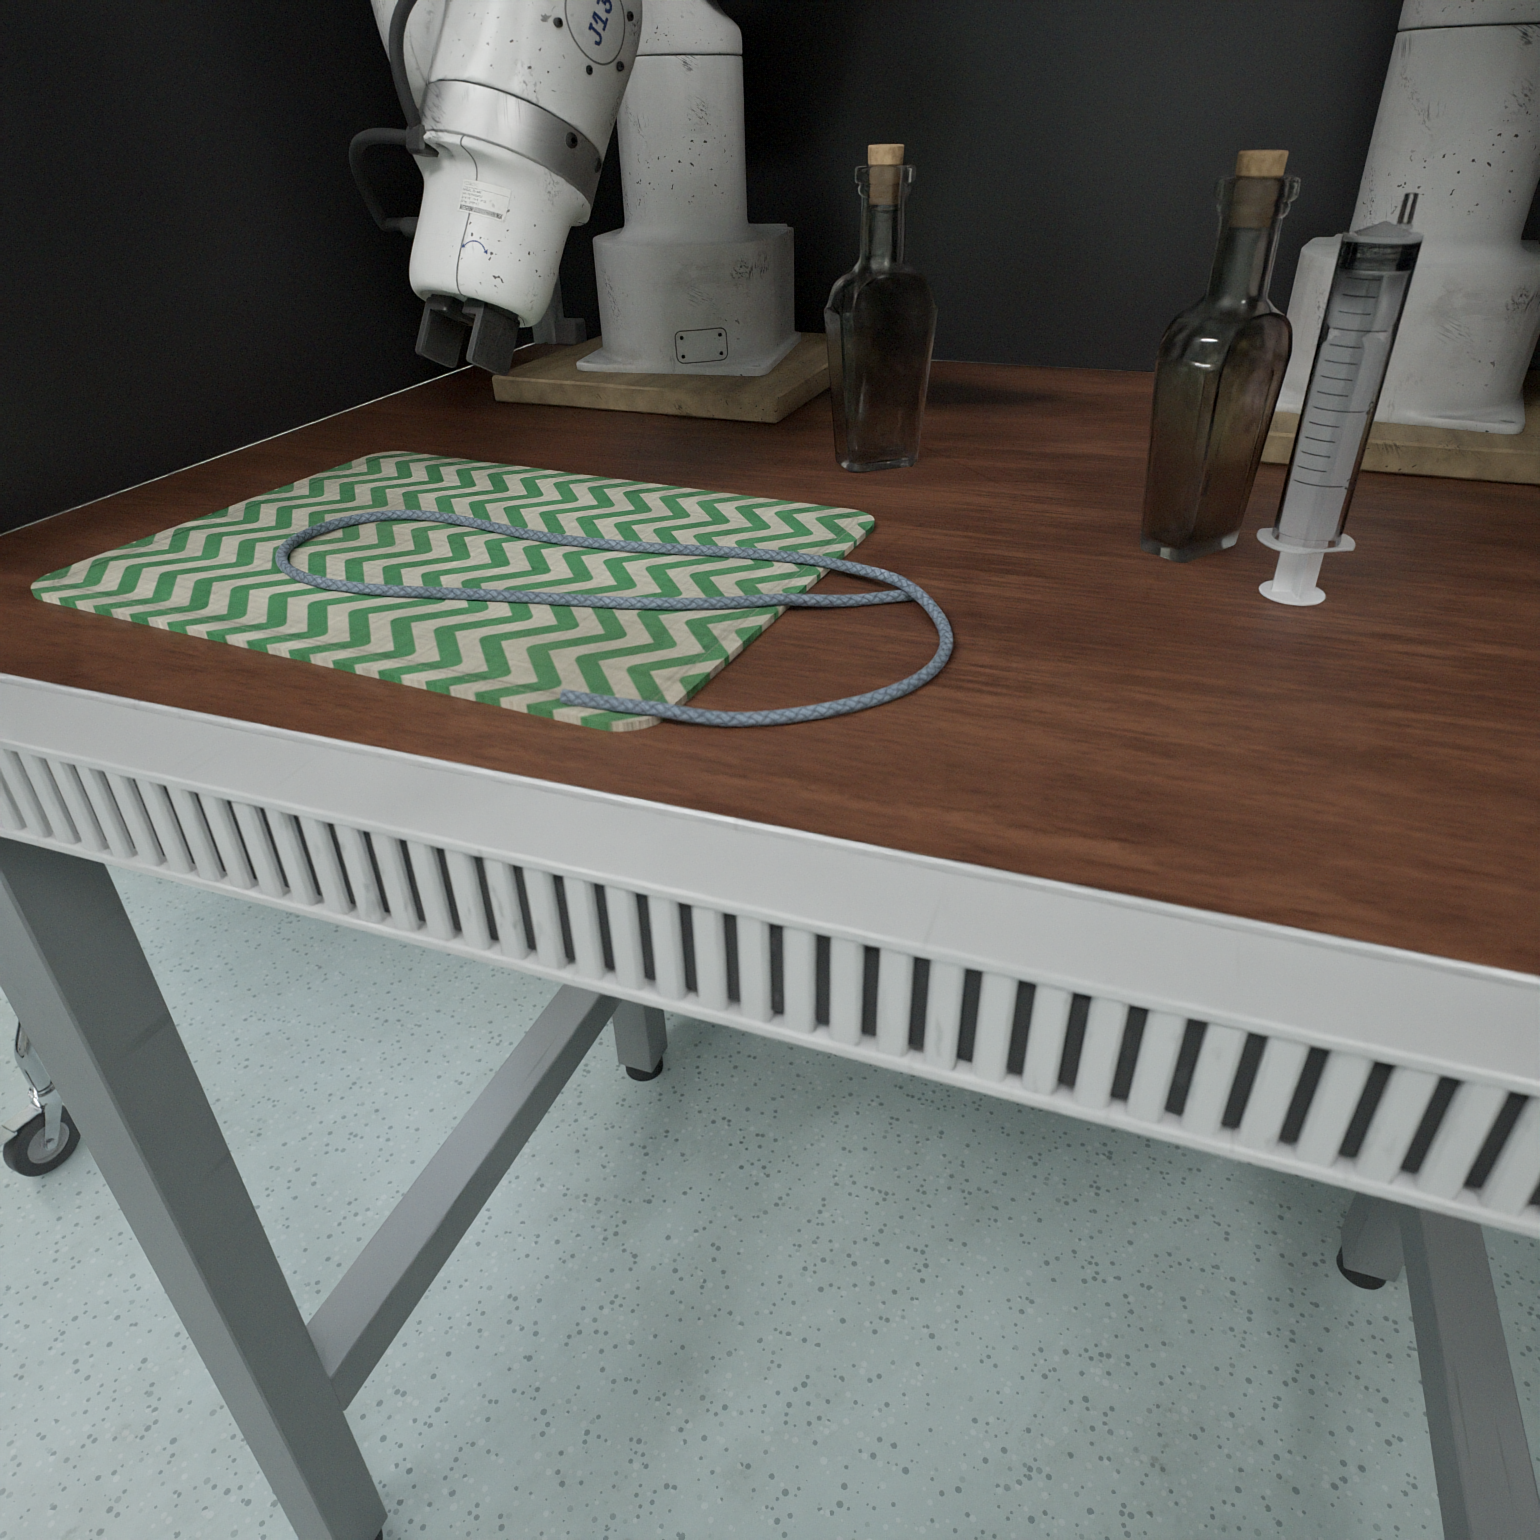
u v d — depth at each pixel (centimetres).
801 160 75.7
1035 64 68.1
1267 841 27.8
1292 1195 112.5
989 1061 26.3
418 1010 137.9
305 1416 74.0
